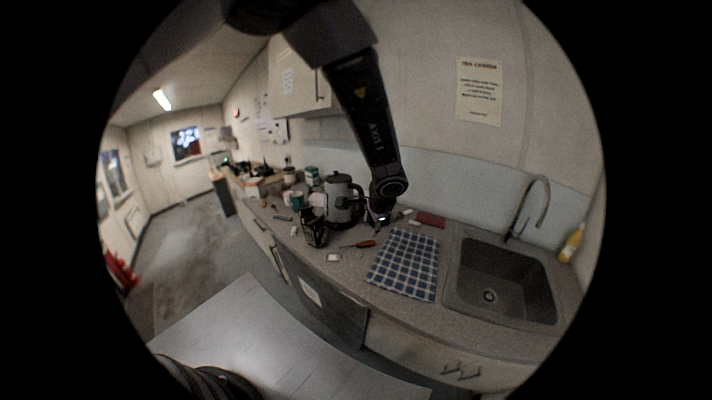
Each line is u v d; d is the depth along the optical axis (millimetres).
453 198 666
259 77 1373
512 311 313
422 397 110
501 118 414
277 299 1107
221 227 1991
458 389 341
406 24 463
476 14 252
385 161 196
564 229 282
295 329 261
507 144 433
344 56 91
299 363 189
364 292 391
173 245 1403
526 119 337
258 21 56
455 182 637
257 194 901
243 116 2006
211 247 1564
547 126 275
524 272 390
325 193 641
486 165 520
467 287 494
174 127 2070
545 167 331
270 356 190
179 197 2566
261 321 263
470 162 564
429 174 708
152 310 469
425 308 325
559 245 304
